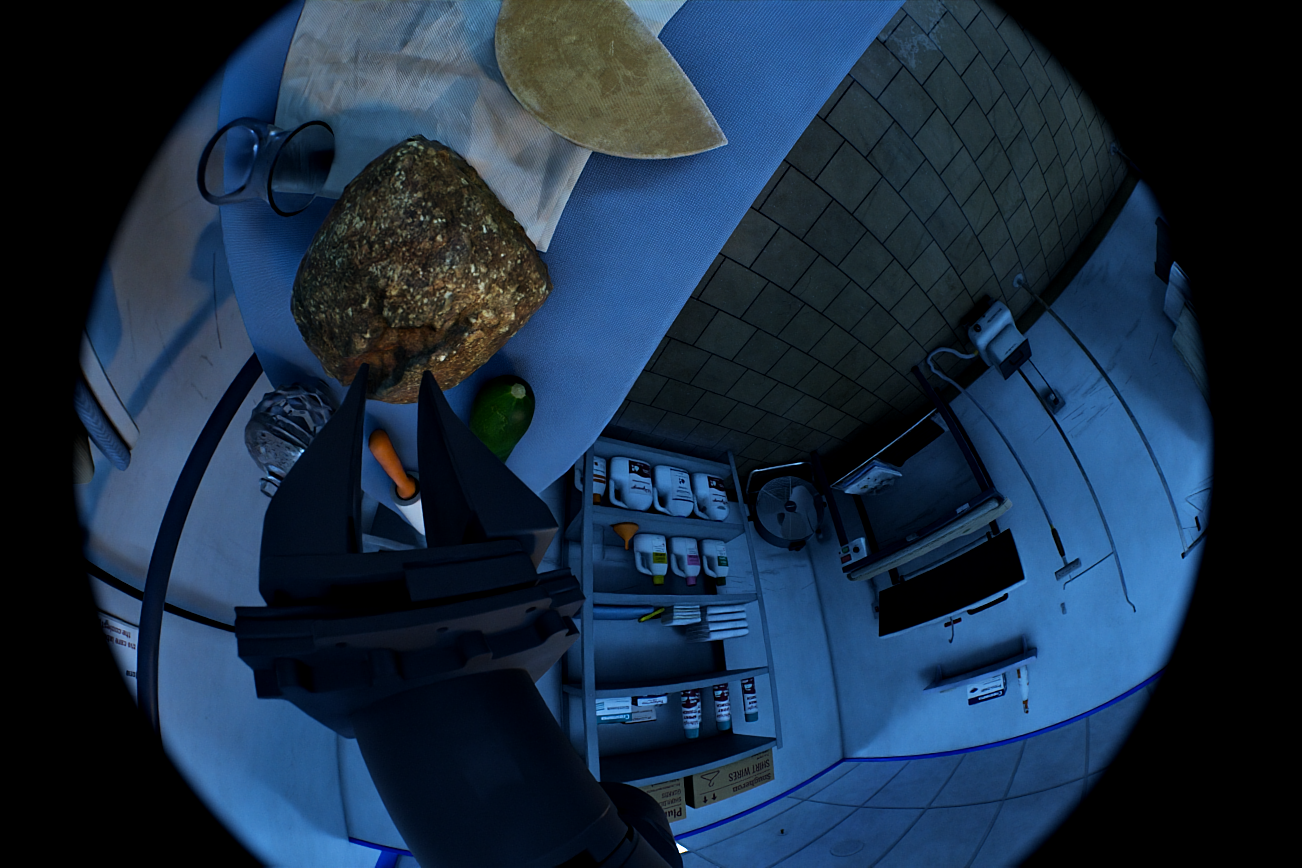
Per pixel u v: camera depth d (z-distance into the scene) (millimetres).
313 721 525
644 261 201
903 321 1249
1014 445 1150
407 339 142
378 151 108
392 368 153
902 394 1674
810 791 1809
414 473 382
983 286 1011
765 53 88
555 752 56
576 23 64
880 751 1242
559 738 63
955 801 681
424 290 123
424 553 57
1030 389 1066
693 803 839
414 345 147
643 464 1793
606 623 1542
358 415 74
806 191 835
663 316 237
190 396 219
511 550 71
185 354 188
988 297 1024
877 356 1436
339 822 344
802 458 2177
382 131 99
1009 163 482
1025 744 687
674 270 207
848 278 1100
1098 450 632
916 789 1098
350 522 54
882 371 1521
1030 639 762
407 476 358
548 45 72
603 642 1477
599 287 214
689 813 1020
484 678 61
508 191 151
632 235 185
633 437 1875
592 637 1102
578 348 256
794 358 1454
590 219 174
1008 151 442
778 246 1015
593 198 163
